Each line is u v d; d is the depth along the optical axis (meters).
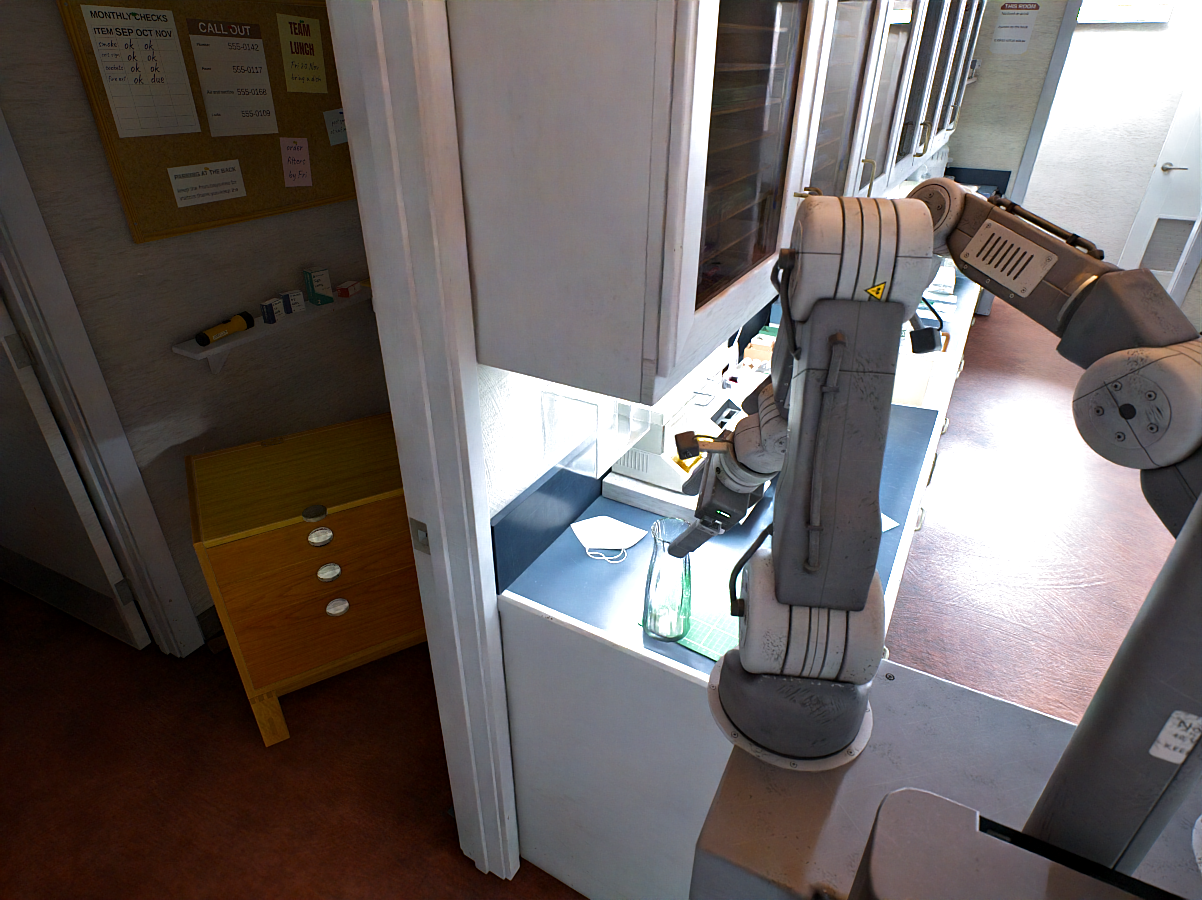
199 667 2.181
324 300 2.263
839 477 0.498
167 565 2.084
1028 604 2.452
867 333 0.474
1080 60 5.294
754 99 1.053
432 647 1.329
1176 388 0.468
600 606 1.210
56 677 2.143
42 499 2.025
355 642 1.928
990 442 3.476
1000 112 4.623
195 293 1.968
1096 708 0.361
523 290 0.931
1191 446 0.470
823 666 0.535
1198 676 0.310
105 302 1.769
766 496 1.514
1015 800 0.544
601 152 0.790
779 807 0.538
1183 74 5.047
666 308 0.839
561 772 1.413
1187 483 0.482
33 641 2.273
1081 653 2.253
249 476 1.831
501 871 1.612
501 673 1.318
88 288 1.727
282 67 2.014
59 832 1.719
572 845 1.522
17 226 1.557
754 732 0.578
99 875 1.630
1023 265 0.572
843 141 1.573
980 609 2.429
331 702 2.067
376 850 1.685
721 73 1.156
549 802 1.491
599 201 0.817
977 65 4.395
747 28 0.941
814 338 0.480
